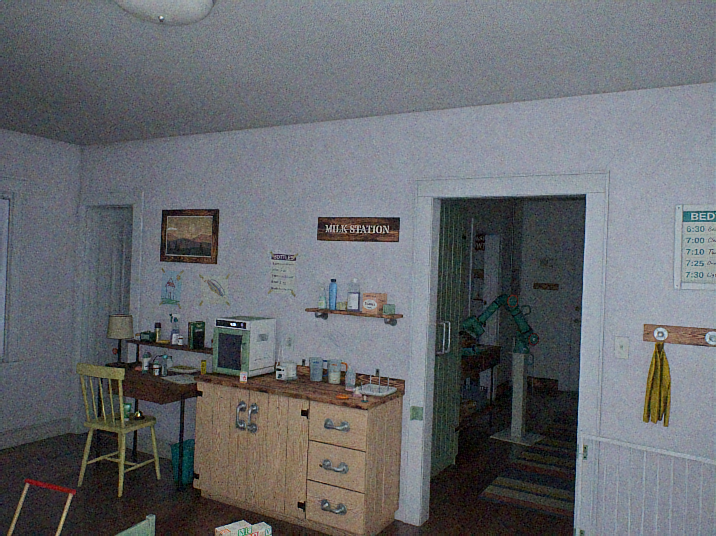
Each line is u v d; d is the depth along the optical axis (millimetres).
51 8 2394
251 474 3763
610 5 2178
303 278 4180
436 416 4466
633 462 3134
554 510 4023
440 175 3694
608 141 3224
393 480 3699
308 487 3552
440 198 3748
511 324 8075
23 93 3693
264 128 4374
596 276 3226
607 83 3070
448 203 4528
